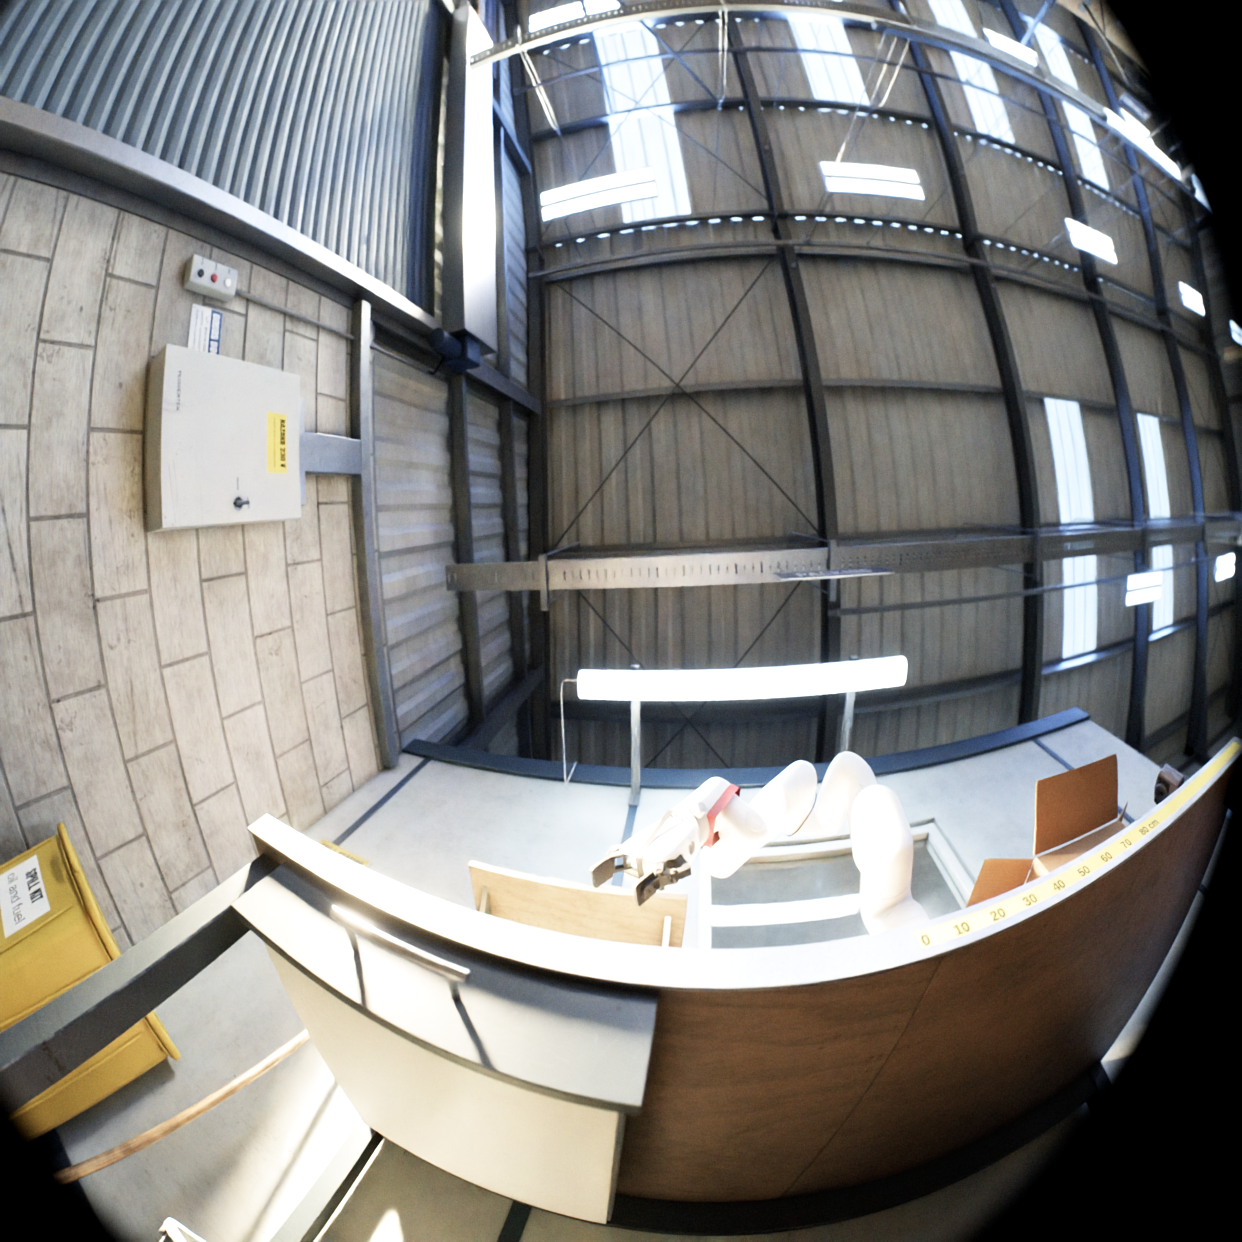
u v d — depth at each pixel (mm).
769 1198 242
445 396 3292
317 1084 538
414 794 1897
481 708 3486
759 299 4716
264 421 1320
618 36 4504
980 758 1242
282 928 327
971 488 3634
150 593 985
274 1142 352
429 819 1710
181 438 984
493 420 4225
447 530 3285
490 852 1508
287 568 1610
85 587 747
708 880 1256
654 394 4934
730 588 4734
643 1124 303
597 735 5141
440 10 2404
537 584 2528
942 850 942
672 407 5069
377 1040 291
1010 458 3388
